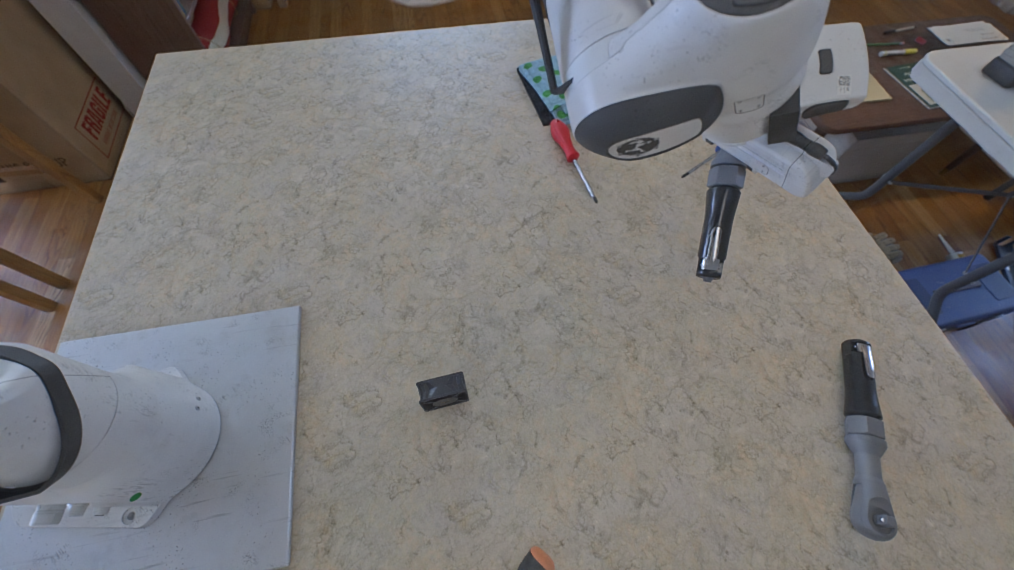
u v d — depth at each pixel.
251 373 0.548
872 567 0.464
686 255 0.661
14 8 1.401
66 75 1.560
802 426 0.537
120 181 0.715
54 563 0.446
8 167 1.552
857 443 0.501
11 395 0.303
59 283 1.429
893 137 1.523
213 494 0.480
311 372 0.560
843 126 1.293
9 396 0.301
